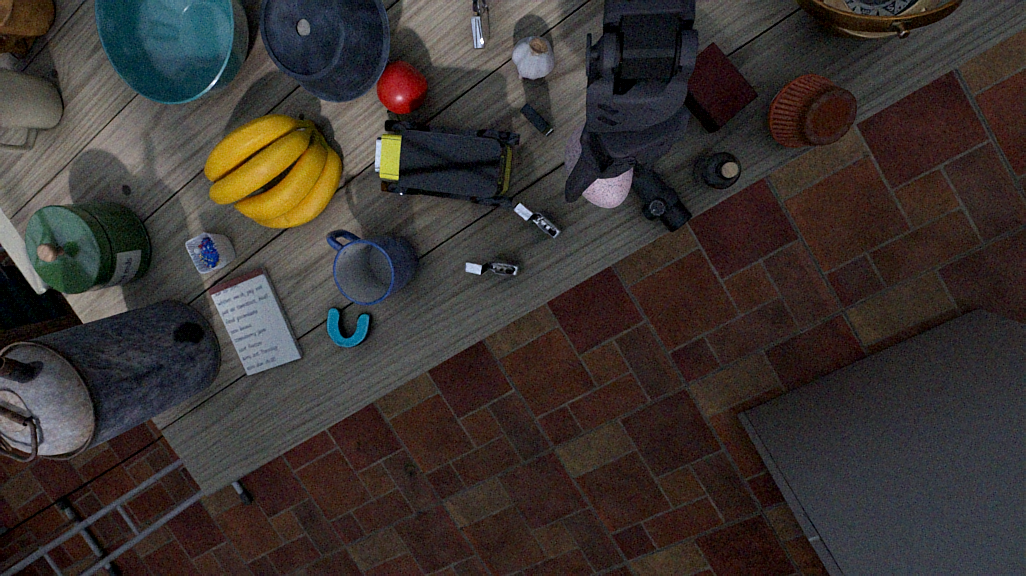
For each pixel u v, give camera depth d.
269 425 0.794
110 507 1.615
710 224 1.307
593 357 1.449
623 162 0.360
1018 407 0.911
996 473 0.824
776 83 0.550
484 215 0.663
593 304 1.416
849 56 0.531
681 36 0.276
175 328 0.722
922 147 1.174
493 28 0.598
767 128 0.562
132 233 0.738
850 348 1.301
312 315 0.735
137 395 0.645
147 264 0.769
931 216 1.200
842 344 1.303
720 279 1.332
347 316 0.723
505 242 0.652
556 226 0.607
